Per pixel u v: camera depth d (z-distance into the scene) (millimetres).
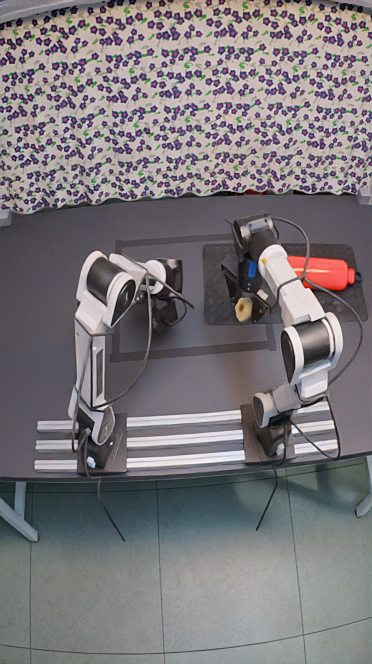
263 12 1046
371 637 1473
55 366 1203
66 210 1473
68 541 1666
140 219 1446
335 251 1386
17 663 1421
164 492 1769
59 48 1070
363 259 1378
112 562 1635
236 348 1230
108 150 1351
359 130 1326
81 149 1319
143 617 1539
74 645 1476
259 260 819
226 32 1088
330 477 1788
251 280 954
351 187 1500
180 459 1069
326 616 1528
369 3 955
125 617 1537
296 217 1454
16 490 1537
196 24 1061
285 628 1515
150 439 1091
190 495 1764
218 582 1604
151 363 1209
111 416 958
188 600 1572
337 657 1448
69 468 1053
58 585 1582
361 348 1229
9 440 1102
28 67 1088
